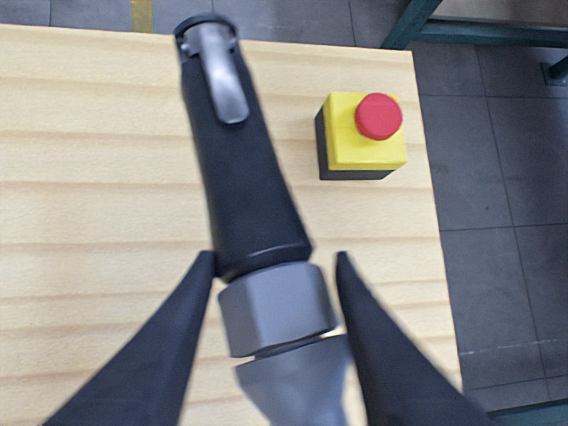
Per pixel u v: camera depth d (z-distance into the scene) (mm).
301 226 131
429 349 360
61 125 339
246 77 151
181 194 347
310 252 131
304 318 115
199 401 313
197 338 105
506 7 1203
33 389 293
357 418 334
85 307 312
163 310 95
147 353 79
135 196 338
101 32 365
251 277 117
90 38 362
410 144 404
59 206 325
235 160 133
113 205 333
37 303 306
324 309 119
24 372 294
